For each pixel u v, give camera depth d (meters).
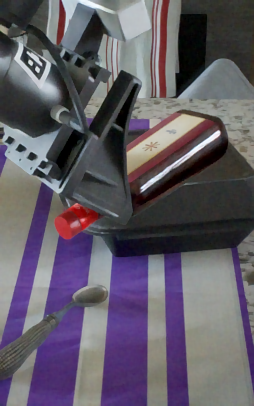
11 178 1.275
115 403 0.836
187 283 1.020
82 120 0.707
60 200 1.211
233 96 1.860
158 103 1.534
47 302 0.990
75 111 0.745
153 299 0.992
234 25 3.176
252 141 1.381
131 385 0.859
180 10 3.137
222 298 0.991
